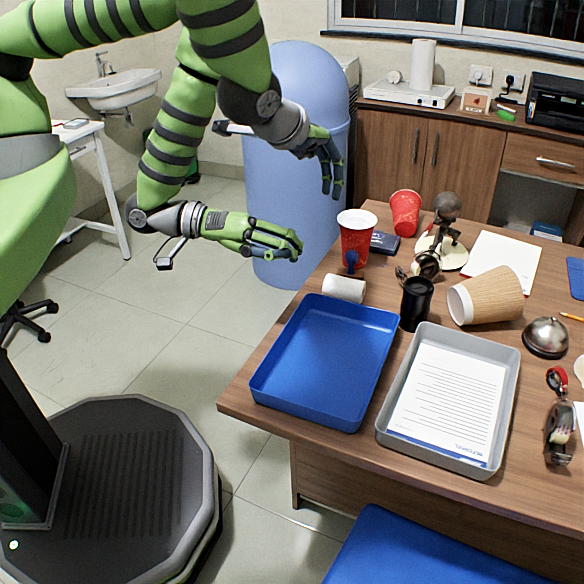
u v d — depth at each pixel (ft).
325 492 3.698
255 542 3.955
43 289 7.232
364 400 2.184
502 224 7.812
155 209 2.352
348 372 2.333
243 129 1.909
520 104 6.514
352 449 1.980
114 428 3.995
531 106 5.513
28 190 1.949
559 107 5.736
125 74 8.126
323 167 2.363
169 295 6.943
